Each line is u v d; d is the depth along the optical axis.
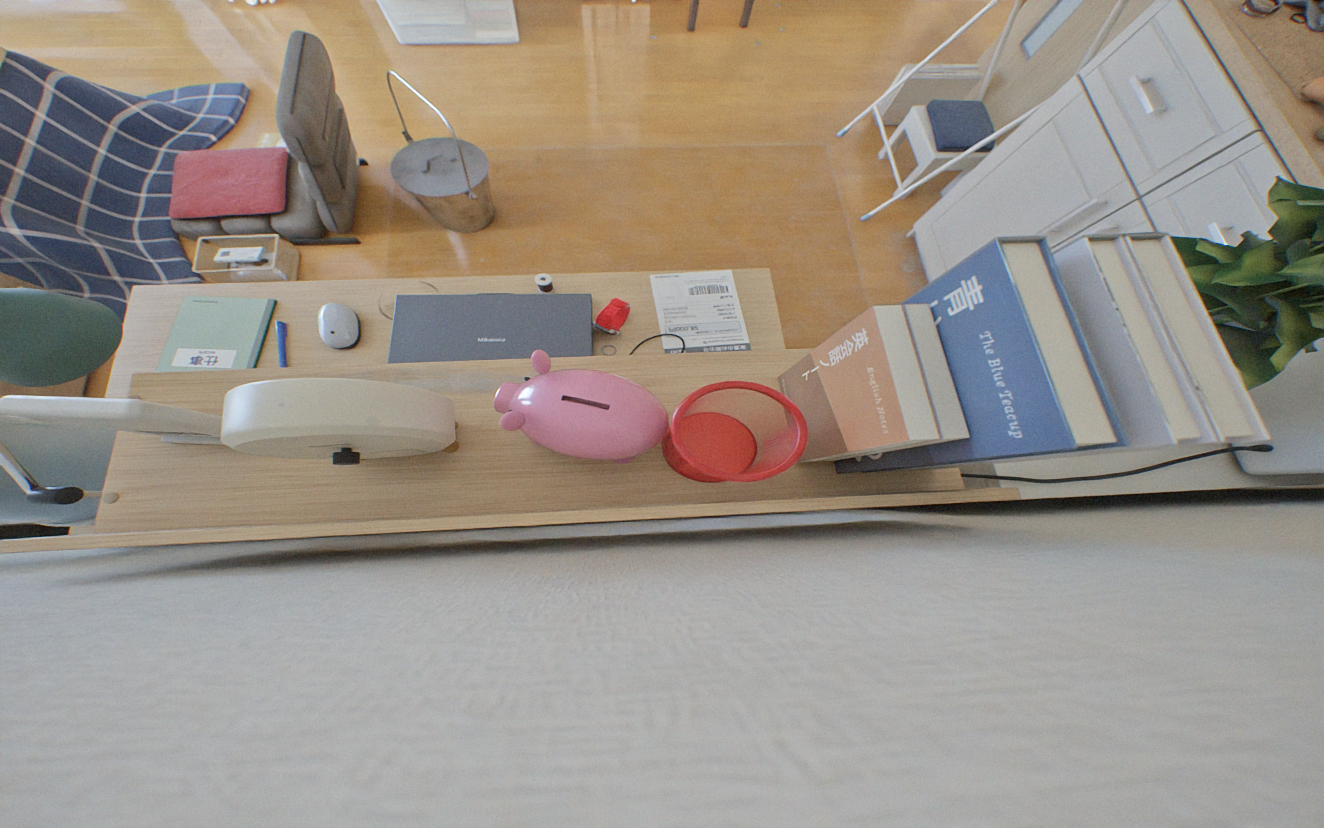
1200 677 0.080
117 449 0.351
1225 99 0.787
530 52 1.861
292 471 0.350
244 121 1.712
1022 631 0.109
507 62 1.841
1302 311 0.282
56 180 1.375
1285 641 0.095
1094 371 0.183
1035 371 0.186
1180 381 0.184
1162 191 0.885
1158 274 0.200
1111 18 0.988
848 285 1.587
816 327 1.535
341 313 0.679
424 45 1.854
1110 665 0.087
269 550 0.472
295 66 1.129
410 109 1.754
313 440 0.243
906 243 1.646
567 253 1.589
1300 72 0.750
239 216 1.475
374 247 1.572
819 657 0.099
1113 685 0.079
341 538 0.616
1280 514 0.332
